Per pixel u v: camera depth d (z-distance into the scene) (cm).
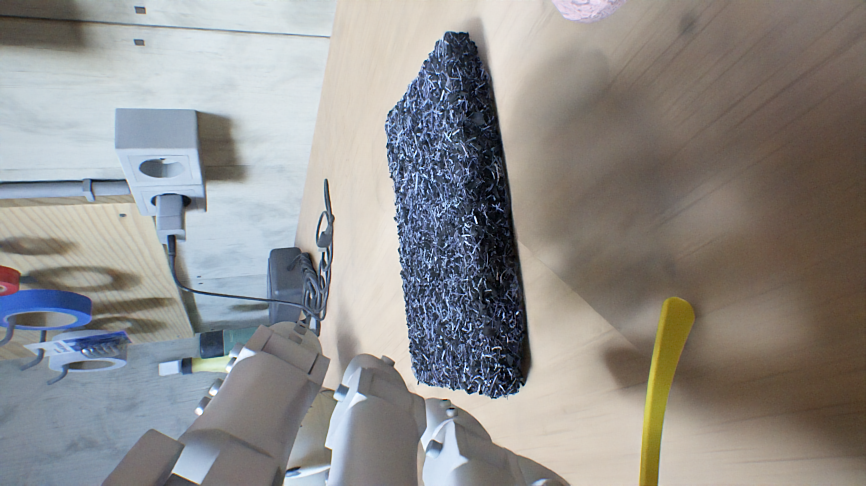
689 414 12.1
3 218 62.0
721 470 11.4
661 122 12.3
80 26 42.7
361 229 41.7
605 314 14.6
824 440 9.3
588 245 15.1
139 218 68.2
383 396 10.3
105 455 111.5
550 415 17.6
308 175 67.7
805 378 9.5
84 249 72.9
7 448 107.2
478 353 18.6
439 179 20.6
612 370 14.5
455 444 9.9
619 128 13.6
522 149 18.2
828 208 9.0
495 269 18.7
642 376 13.4
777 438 10.1
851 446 8.9
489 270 18.4
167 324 109.4
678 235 12.1
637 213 13.2
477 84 19.7
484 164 19.1
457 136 19.1
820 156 9.1
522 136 18.1
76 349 89.5
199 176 57.2
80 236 69.4
